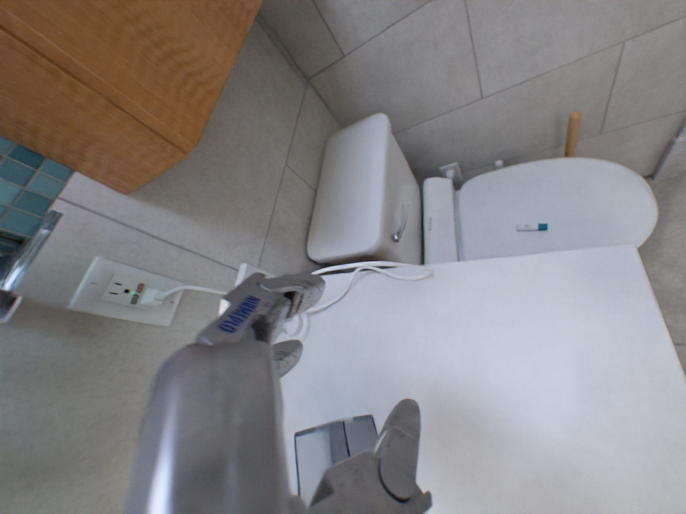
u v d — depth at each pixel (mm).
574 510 234
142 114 236
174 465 60
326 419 392
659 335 248
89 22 207
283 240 616
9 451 263
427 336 360
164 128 248
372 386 374
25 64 203
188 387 74
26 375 277
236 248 508
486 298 340
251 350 93
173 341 396
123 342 347
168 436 64
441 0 593
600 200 645
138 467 65
